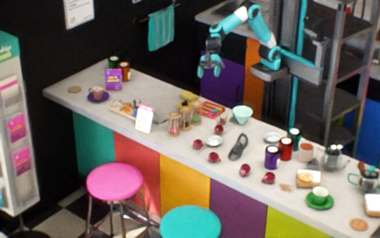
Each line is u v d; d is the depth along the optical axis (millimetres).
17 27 3747
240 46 5018
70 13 4031
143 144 3633
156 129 3691
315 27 3404
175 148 3528
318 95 4073
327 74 3762
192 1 5066
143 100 3975
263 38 3620
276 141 3565
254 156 3474
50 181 4421
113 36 4450
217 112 3835
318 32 3429
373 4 3700
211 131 3682
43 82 4059
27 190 3814
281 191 3214
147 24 4707
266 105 4176
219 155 3477
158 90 4088
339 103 3990
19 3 3701
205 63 3321
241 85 5176
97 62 4406
